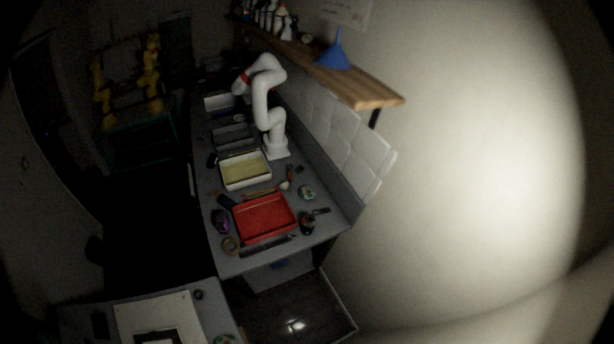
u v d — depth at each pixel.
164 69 1.990
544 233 0.214
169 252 1.424
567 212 0.161
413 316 0.653
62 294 0.393
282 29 0.796
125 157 1.947
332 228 0.879
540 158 0.216
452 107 0.379
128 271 1.174
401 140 0.552
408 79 0.462
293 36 0.796
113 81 1.621
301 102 1.029
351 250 1.000
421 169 0.514
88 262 0.885
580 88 0.093
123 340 0.378
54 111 1.083
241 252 0.743
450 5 0.268
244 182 0.926
